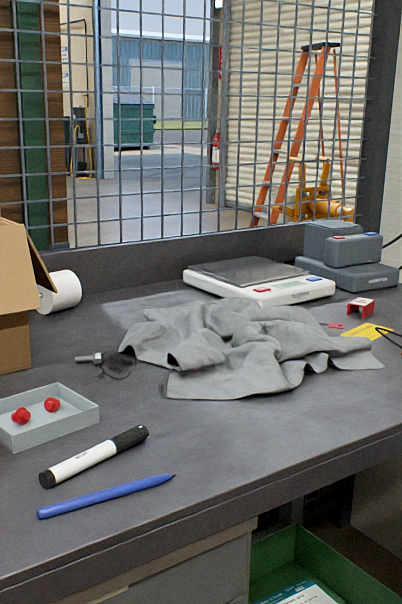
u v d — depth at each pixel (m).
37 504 0.610
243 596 0.761
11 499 0.617
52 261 1.218
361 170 1.735
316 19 6.598
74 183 1.263
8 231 0.846
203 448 0.714
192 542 0.628
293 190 7.244
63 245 1.395
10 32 1.227
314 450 0.713
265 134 7.484
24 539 0.561
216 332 1.001
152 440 0.729
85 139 11.069
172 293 1.291
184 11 1.304
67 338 1.037
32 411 0.785
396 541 1.899
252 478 0.658
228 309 1.076
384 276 1.334
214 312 1.005
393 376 0.912
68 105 11.753
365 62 6.190
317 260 1.411
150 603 0.675
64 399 0.814
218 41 7.995
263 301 1.164
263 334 0.941
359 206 1.759
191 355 0.872
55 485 0.640
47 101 1.300
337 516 2.016
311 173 6.979
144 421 0.772
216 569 0.720
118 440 0.695
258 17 7.295
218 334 1.000
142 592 0.665
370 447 0.755
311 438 0.739
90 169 11.417
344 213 2.940
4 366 0.896
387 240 1.761
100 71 10.577
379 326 1.116
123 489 0.621
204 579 0.713
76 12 10.959
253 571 1.527
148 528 0.591
